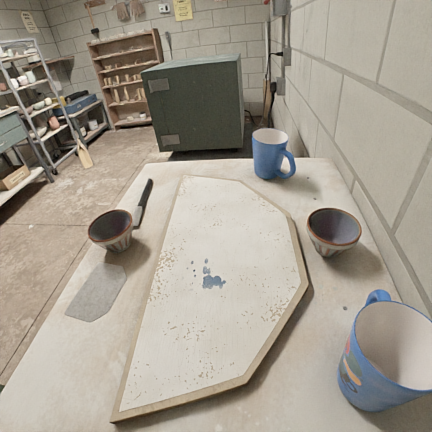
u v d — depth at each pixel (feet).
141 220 1.796
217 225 1.584
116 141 10.449
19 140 6.601
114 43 9.399
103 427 0.801
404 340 0.744
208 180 2.025
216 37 8.959
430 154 0.901
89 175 8.099
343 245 1.161
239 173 2.165
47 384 0.931
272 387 0.870
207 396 0.835
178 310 1.136
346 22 1.640
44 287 4.423
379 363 0.847
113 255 1.540
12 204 7.251
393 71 1.113
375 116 1.361
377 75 1.290
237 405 0.834
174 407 0.831
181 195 1.897
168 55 9.602
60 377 0.954
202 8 8.312
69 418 0.827
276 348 0.991
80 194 7.141
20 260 5.099
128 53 9.641
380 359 0.840
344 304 1.105
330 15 1.967
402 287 1.100
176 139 3.418
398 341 0.765
